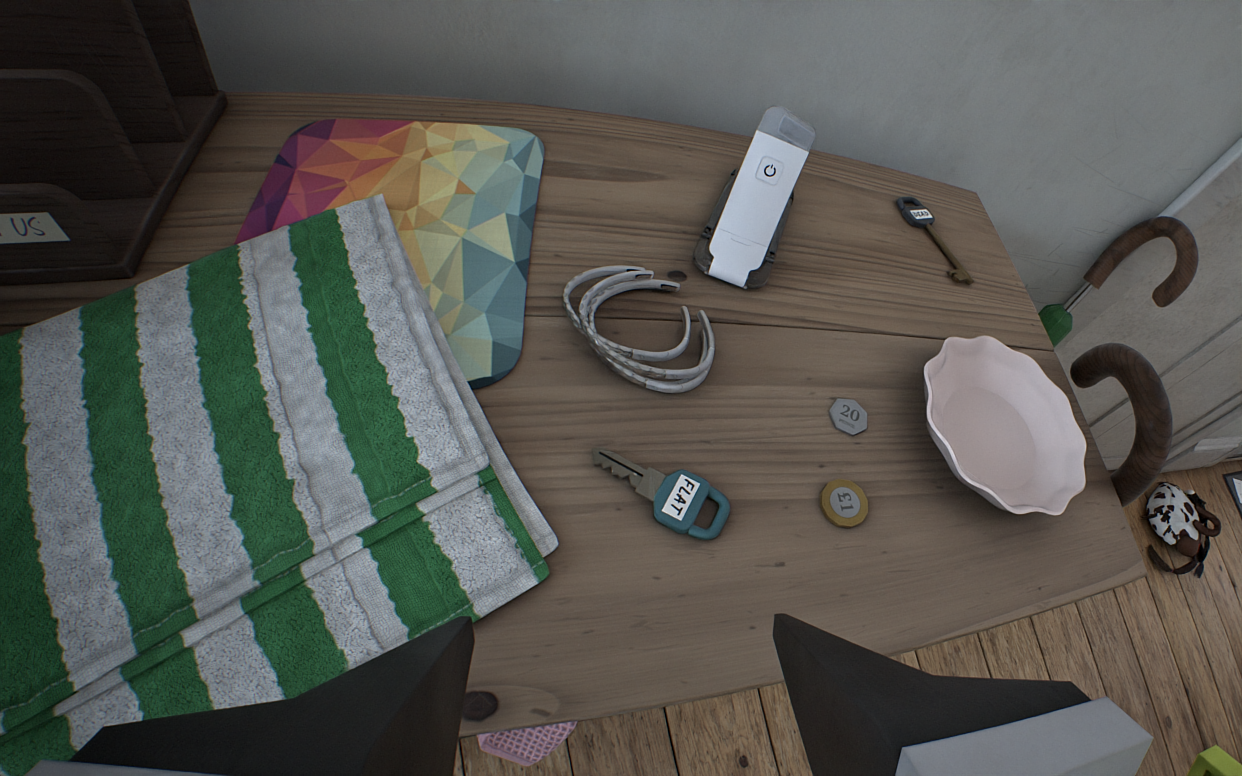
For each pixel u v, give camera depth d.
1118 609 1.462
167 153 0.139
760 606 0.217
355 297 0.174
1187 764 1.325
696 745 0.844
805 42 0.328
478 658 0.157
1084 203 0.555
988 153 0.464
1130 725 0.077
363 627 0.138
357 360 0.166
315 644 0.127
